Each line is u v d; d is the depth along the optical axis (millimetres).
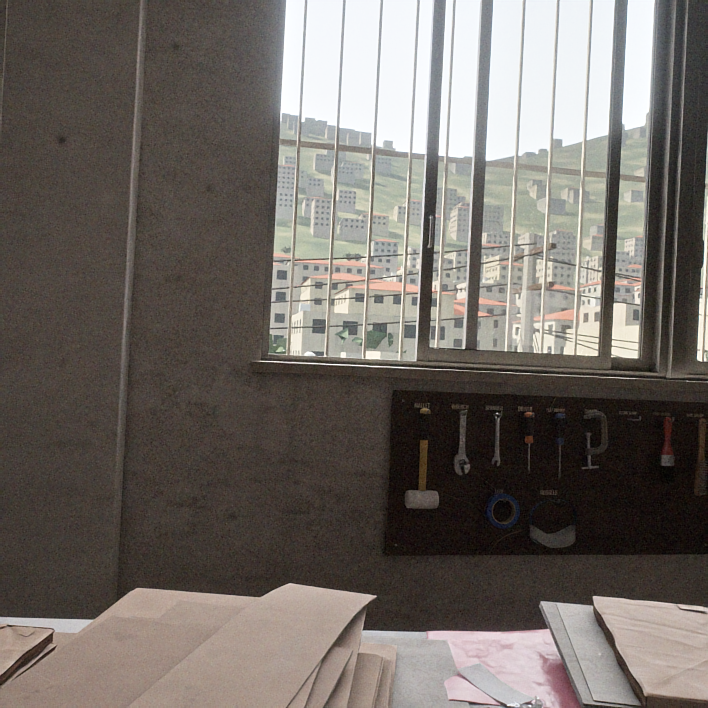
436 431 2256
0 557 1916
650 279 2541
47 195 1936
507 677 979
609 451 2368
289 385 2199
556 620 1066
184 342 2141
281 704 673
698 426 2391
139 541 2118
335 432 2226
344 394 2232
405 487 2238
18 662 867
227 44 2162
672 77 2509
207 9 2151
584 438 2351
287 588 1035
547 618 1075
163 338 2129
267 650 791
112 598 2016
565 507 2339
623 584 2411
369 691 822
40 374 1934
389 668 919
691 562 2458
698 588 2464
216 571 2159
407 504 2174
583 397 2350
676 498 2414
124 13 1973
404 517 2237
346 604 964
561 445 2336
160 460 2128
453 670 987
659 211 2546
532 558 2350
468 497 2276
